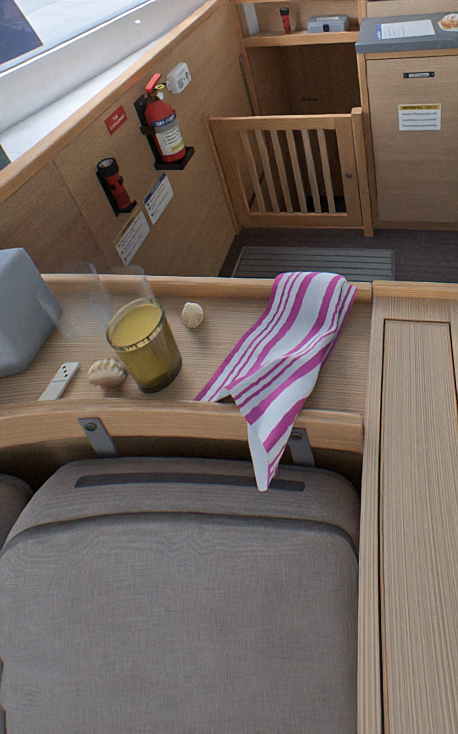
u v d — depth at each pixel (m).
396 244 2.001
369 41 1.639
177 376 0.672
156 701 0.643
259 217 2.098
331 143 3.235
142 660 0.624
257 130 1.842
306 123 1.791
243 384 0.596
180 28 1.704
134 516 0.598
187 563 0.582
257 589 0.575
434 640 0.459
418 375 0.615
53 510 0.623
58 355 0.729
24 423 0.643
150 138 1.482
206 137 1.882
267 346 0.687
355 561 0.570
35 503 0.637
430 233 2.034
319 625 0.586
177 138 1.477
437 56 1.586
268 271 1.956
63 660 0.638
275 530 0.567
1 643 0.641
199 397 0.641
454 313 0.685
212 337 0.718
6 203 0.976
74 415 0.628
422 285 0.706
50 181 1.085
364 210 1.976
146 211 1.459
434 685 0.449
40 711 0.664
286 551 0.562
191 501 0.594
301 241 2.078
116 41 1.536
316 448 0.635
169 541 0.586
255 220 2.111
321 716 0.620
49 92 1.316
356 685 0.618
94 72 1.458
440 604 0.468
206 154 1.879
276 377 0.619
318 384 0.638
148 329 0.626
